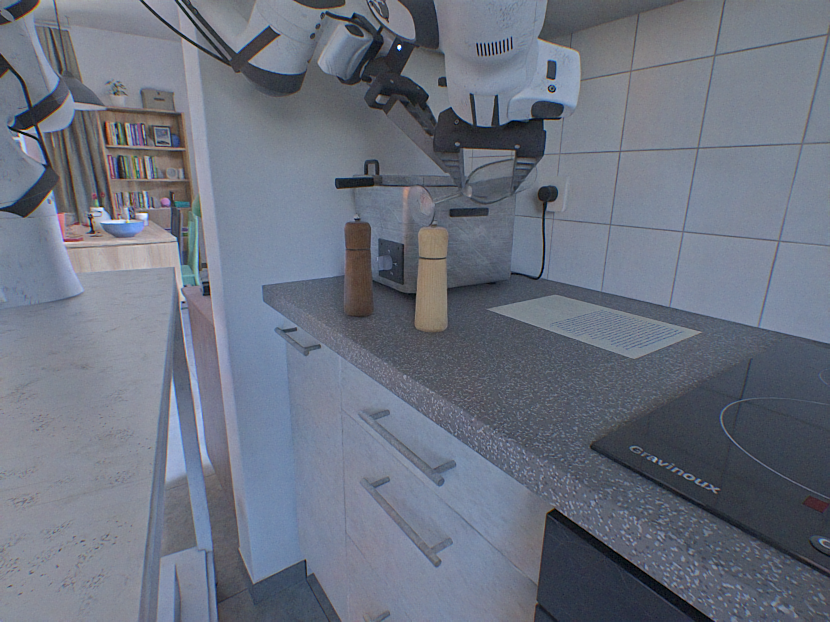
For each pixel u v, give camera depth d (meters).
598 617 0.374
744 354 0.656
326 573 1.087
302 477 1.129
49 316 0.685
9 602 0.229
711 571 0.295
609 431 0.449
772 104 0.715
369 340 0.691
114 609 0.226
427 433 0.625
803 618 0.259
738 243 0.781
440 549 0.601
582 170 1.003
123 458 0.346
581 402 0.507
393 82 0.644
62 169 4.525
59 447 0.359
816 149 0.680
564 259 1.077
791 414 0.475
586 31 0.947
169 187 5.307
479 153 1.253
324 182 1.089
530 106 0.437
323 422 0.950
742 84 0.743
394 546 0.762
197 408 2.301
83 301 0.768
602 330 0.750
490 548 0.548
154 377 0.485
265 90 0.687
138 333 0.618
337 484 0.937
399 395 0.593
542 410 0.488
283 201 1.042
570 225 1.049
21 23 0.677
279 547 1.263
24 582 0.240
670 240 0.872
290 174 1.037
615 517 0.349
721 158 0.783
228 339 1.043
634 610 0.345
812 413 0.478
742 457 0.400
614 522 0.350
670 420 0.460
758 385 0.542
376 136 1.140
